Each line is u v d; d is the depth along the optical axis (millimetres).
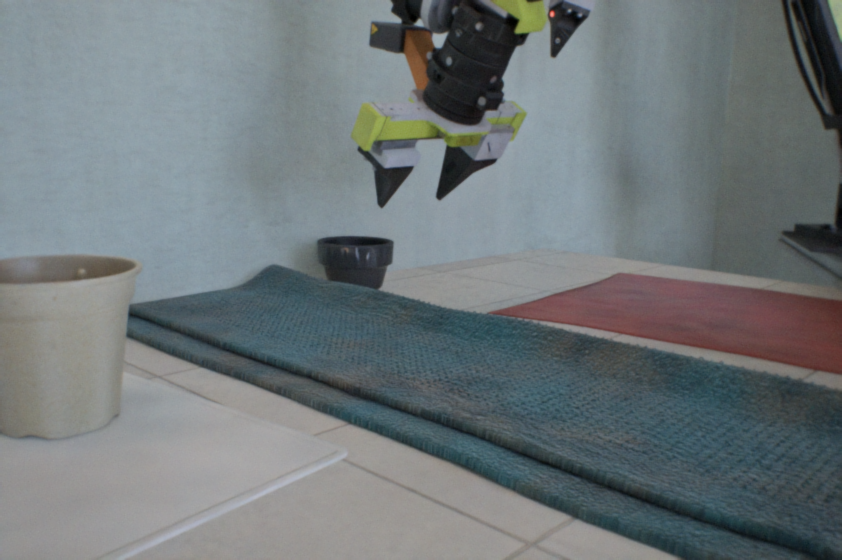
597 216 1276
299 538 316
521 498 356
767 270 1556
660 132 1388
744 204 1571
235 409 455
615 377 502
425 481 371
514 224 1115
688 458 382
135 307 668
